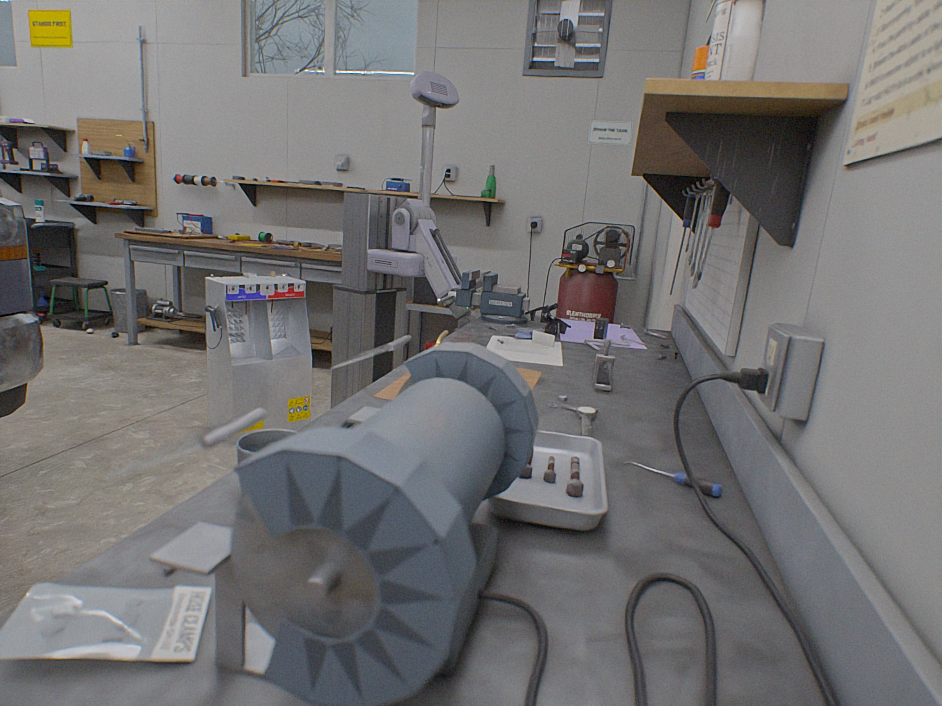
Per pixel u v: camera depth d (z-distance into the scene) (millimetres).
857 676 447
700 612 571
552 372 1429
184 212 5146
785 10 1111
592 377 1413
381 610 361
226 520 665
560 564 632
